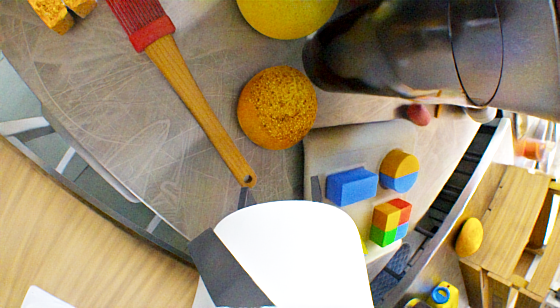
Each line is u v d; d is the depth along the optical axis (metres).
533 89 0.141
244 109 0.209
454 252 0.418
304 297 0.076
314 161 0.249
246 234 0.100
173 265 0.322
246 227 0.103
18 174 0.215
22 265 0.228
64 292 0.259
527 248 0.559
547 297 0.574
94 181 0.895
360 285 0.086
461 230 0.397
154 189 0.208
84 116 0.171
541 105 0.142
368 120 0.296
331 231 0.099
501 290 0.367
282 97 0.204
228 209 0.243
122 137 0.188
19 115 0.709
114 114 0.182
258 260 0.090
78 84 0.164
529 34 0.118
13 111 0.694
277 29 0.179
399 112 0.318
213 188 0.232
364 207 0.305
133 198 0.287
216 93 0.215
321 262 0.087
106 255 0.279
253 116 0.207
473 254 0.420
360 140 0.271
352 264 0.091
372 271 0.368
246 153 0.239
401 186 0.287
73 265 0.261
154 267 0.310
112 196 0.938
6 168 0.206
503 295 0.373
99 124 0.178
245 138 0.235
